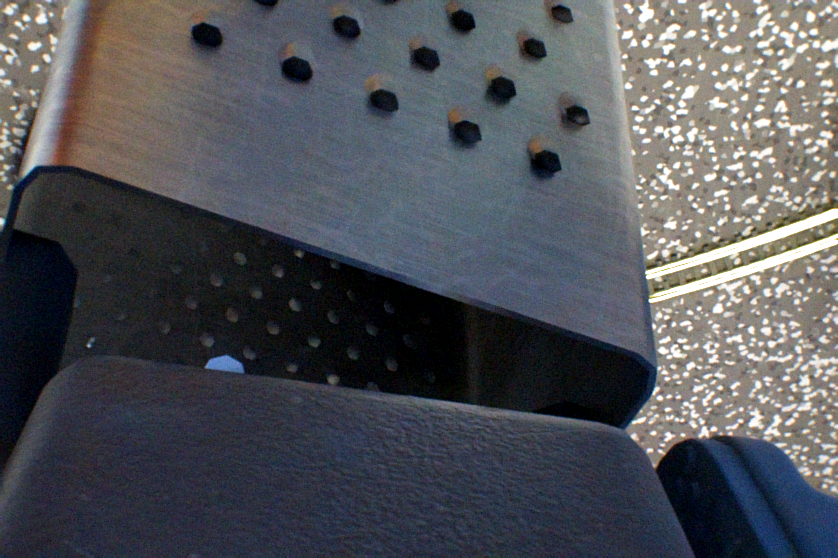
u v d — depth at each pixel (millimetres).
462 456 58
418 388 210
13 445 118
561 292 148
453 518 53
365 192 145
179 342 194
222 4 160
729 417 427
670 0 327
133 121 137
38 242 140
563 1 201
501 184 159
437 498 54
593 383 166
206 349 195
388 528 51
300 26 165
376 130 155
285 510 51
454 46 178
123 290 198
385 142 154
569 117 177
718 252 378
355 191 145
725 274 384
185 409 57
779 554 113
